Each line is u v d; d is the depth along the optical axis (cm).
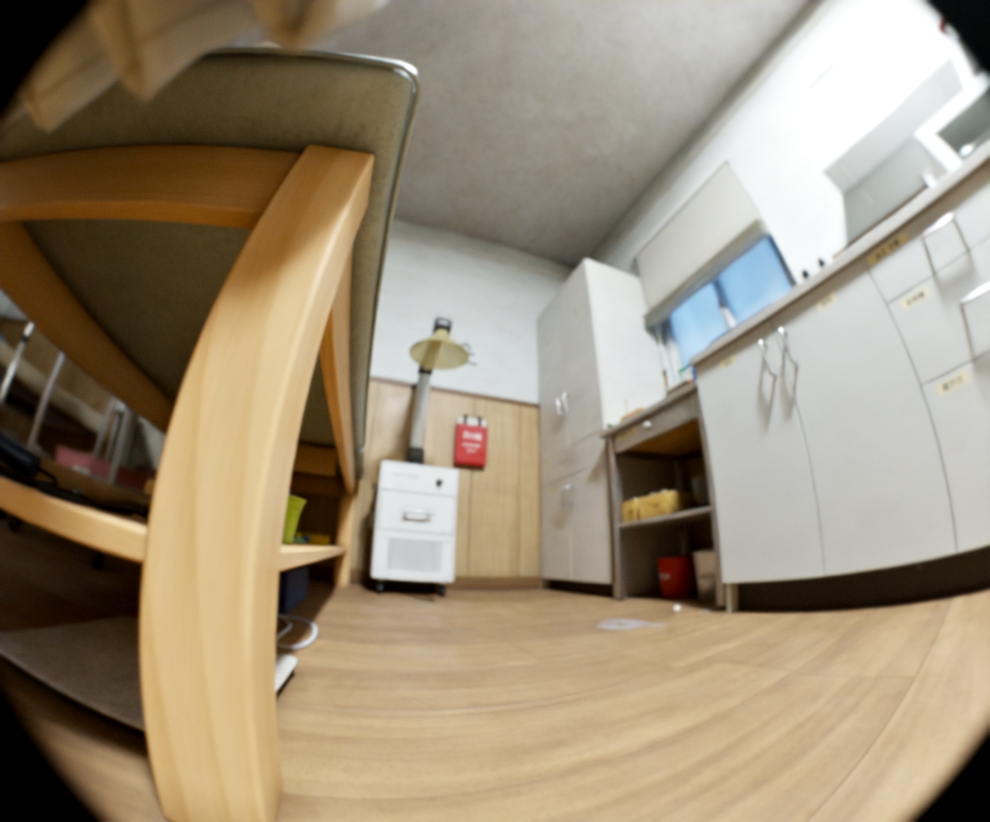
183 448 16.2
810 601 64.3
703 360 108.9
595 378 188.6
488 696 40.6
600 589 160.5
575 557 177.0
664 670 46.6
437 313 248.3
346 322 51.9
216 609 14.1
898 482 48.3
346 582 152.3
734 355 97.2
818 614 57.9
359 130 27.9
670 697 35.7
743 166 150.2
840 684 24.8
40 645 12.7
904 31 43.1
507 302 274.3
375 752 23.3
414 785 19.0
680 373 188.7
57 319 36.4
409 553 152.7
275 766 14.2
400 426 210.5
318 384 79.2
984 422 31.7
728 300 170.9
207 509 15.8
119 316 48.9
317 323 25.7
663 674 44.9
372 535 182.8
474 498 210.9
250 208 24.4
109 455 115.6
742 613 78.8
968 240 32.5
